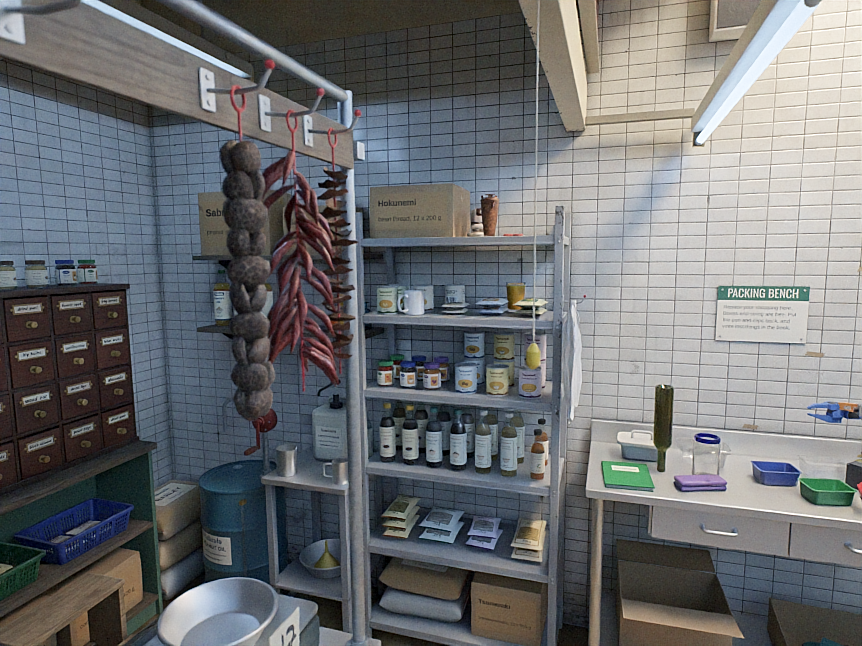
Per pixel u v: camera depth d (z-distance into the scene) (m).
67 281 2.164
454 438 2.160
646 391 2.220
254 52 0.739
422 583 2.289
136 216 2.760
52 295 2.264
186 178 2.788
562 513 2.345
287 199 2.566
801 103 1.946
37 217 2.285
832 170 1.940
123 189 2.682
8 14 0.417
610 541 2.335
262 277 0.630
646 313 2.186
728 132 2.025
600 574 1.867
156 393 2.916
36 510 2.289
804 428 2.060
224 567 2.467
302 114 0.709
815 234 1.978
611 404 2.268
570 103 1.780
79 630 2.164
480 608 2.202
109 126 2.598
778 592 2.154
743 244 2.052
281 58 0.784
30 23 0.436
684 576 2.120
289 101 0.786
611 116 2.059
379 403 2.598
